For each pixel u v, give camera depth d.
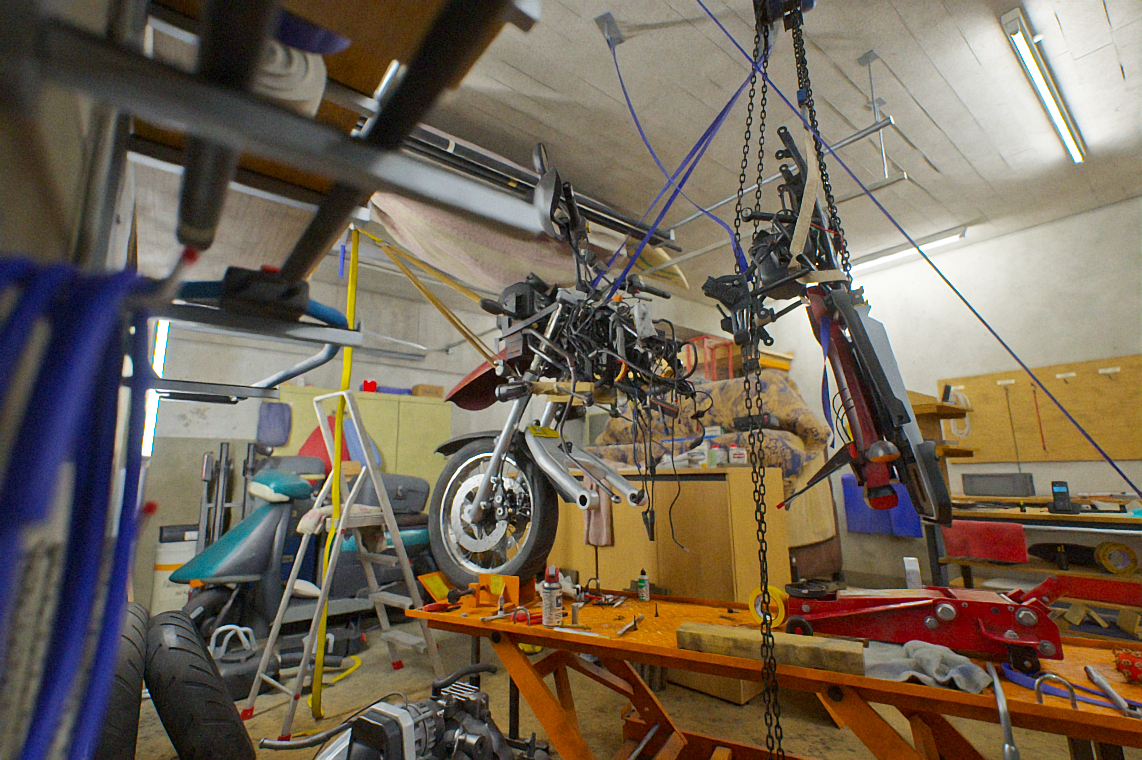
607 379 1.968
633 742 1.949
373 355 5.150
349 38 0.603
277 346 4.627
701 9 2.123
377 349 5.111
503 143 2.950
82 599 0.373
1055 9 2.159
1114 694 1.095
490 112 2.699
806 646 1.290
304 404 4.316
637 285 2.350
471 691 1.455
